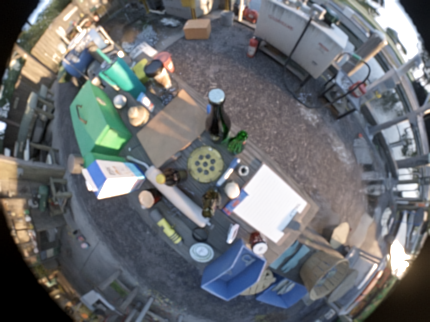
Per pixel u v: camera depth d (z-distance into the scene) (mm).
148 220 451
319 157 1318
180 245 400
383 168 1226
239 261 411
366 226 1046
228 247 430
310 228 793
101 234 1128
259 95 1468
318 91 1492
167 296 954
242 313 867
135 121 492
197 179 482
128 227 1179
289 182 477
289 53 1204
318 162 1307
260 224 443
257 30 1232
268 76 1524
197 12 1676
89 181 232
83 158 263
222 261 374
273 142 1360
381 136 1221
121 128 457
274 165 491
